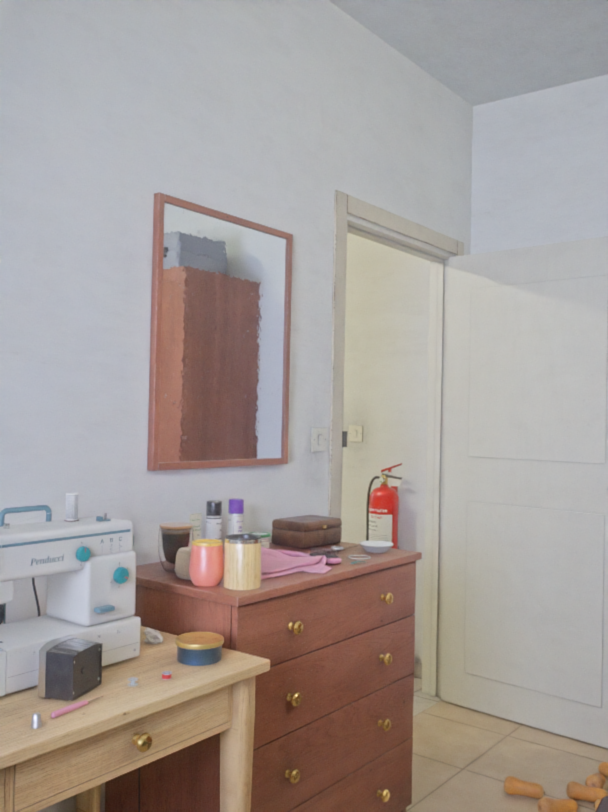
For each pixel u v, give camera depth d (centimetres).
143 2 220.4
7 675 146.3
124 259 215.7
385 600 232.1
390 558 238.6
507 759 300.7
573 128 354.0
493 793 273.0
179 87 231.4
